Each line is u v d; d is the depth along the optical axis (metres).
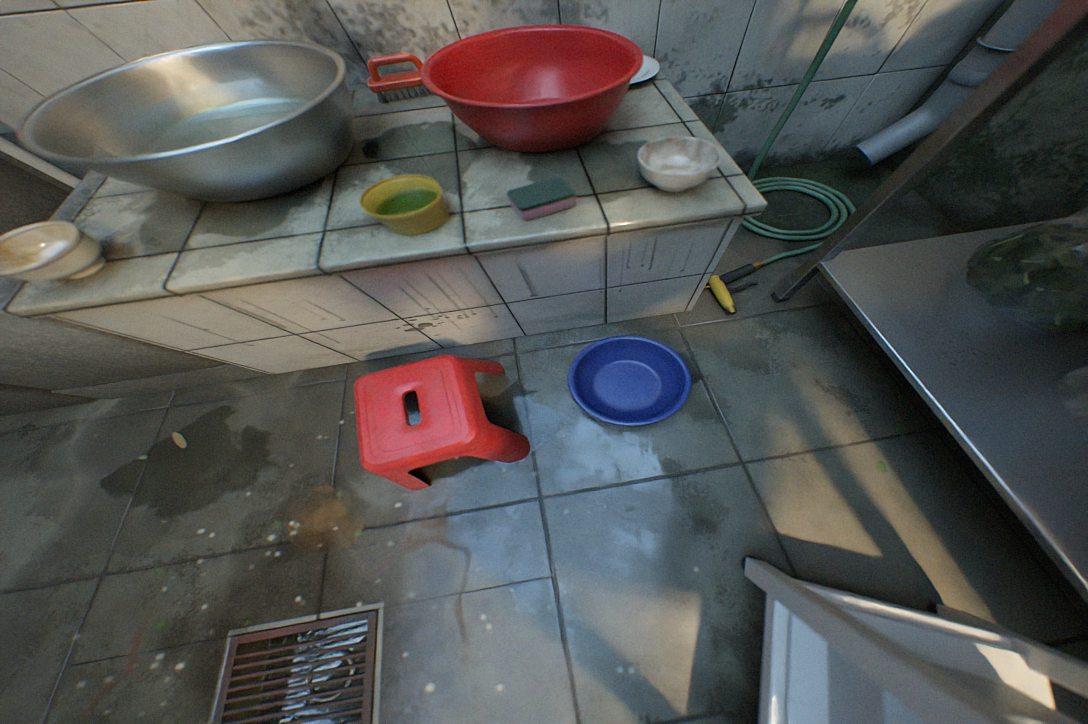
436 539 0.649
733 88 0.889
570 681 0.544
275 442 0.759
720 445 0.716
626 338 0.768
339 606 0.602
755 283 0.905
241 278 0.477
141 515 0.693
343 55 0.692
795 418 0.739
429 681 0.548
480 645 0.568
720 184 0.533
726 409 0.755
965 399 0.554
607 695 0.532
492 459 0.657
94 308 0.486
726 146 1.060
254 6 0.606
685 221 0.516
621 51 0.576
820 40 0.812
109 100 0.559
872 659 0.309
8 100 0.673
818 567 0.603
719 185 0.532
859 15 0.775
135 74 0.572
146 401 0.823
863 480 0.671
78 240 0.456
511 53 0.635
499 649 0.565
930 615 0.473
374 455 0.549
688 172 0.529
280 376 0.843
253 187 0.519
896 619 0.465
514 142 0.562
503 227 0.504
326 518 0.676
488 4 0.654
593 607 0.588
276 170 0.503
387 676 0.553
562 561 0.624
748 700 0.523
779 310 0.881
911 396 0.753
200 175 0.465
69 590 0.632
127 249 0.513
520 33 0.614
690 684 0.534
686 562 0.615
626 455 0.714
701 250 0.624
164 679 0.563
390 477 0.586
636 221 0.501
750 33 0.774
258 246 0.505
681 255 0.629
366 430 0.569
